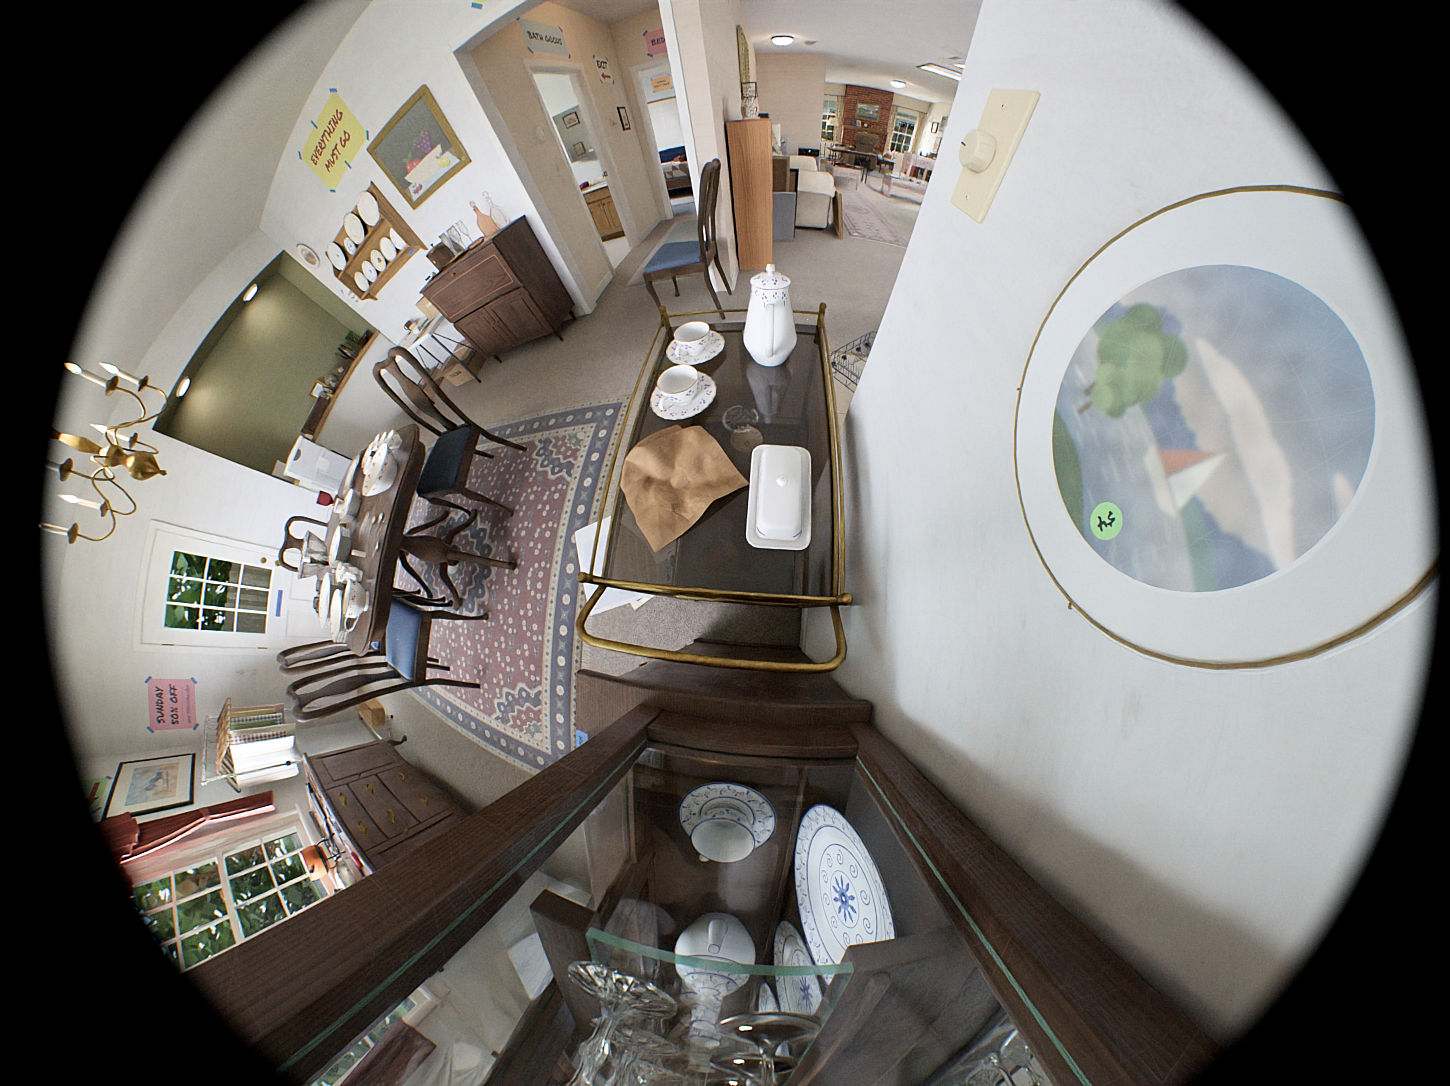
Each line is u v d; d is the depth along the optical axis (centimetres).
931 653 24.3
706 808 31.2
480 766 104.8
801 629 110.5
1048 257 5.9
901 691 29.0
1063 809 5.7
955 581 21.8
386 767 70.4
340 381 87.2
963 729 16.6
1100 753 5.2
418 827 51.5
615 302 176.8
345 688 43.7
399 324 112.8
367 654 70.7
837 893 18.6
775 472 45.2
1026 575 13.2
